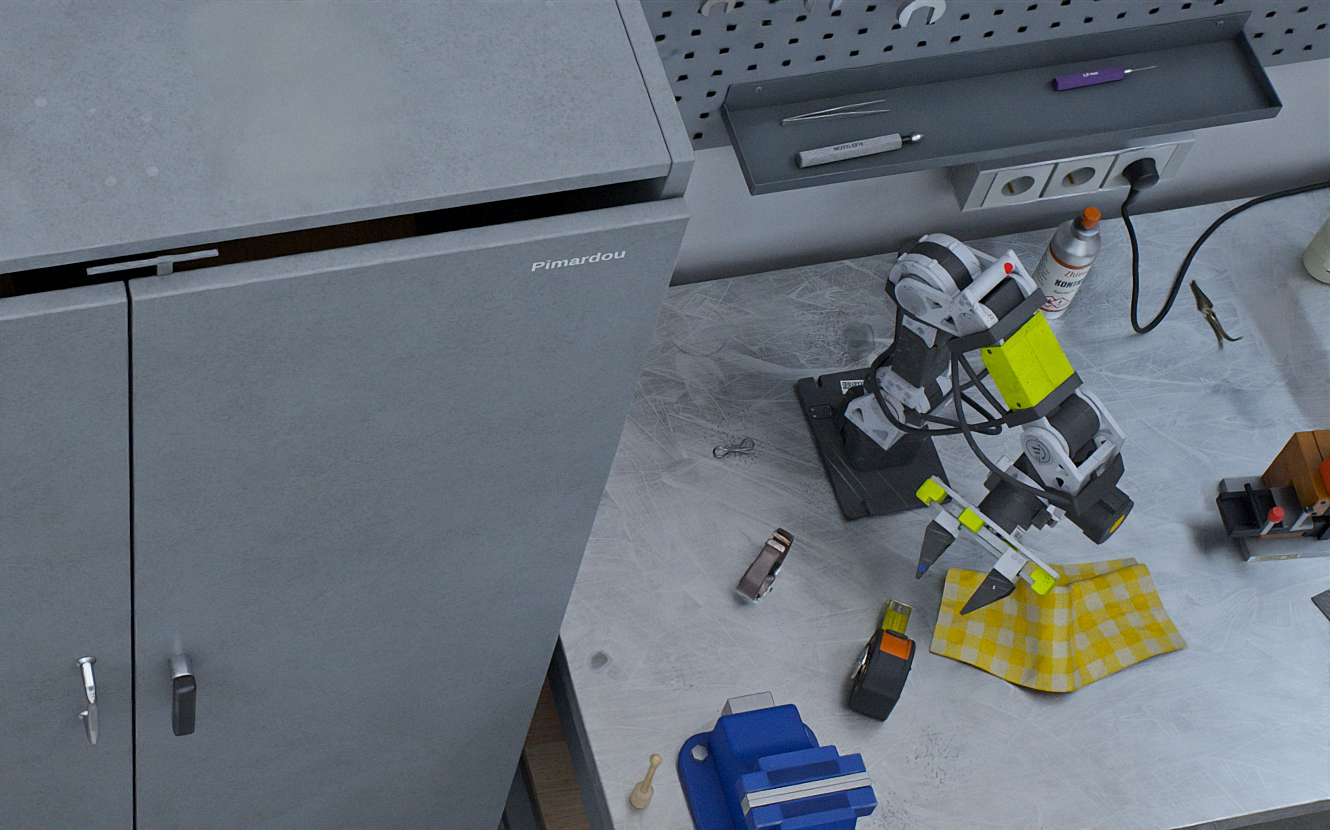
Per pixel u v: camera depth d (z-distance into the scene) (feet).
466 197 6.472
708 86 8.910
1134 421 9.683
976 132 9.061
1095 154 9.631
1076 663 9.066
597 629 9.104
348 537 7.773
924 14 8.815
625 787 8.780
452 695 8.991
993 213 10.182
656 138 6.571
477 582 8.240
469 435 7.381
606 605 9.158
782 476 9.483
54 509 7.236
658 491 9.424
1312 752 8.966
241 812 9.517
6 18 6.692
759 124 9.038
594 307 6.911
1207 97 9.195
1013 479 8.567
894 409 9.102
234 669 8.418
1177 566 9.349
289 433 7.148
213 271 6.457
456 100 6.610
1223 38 9.327
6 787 8.853
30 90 6.566
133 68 6.620
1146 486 9.529
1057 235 9.590
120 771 8.945
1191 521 9.455
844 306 9.912
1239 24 9.271
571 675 9.003
